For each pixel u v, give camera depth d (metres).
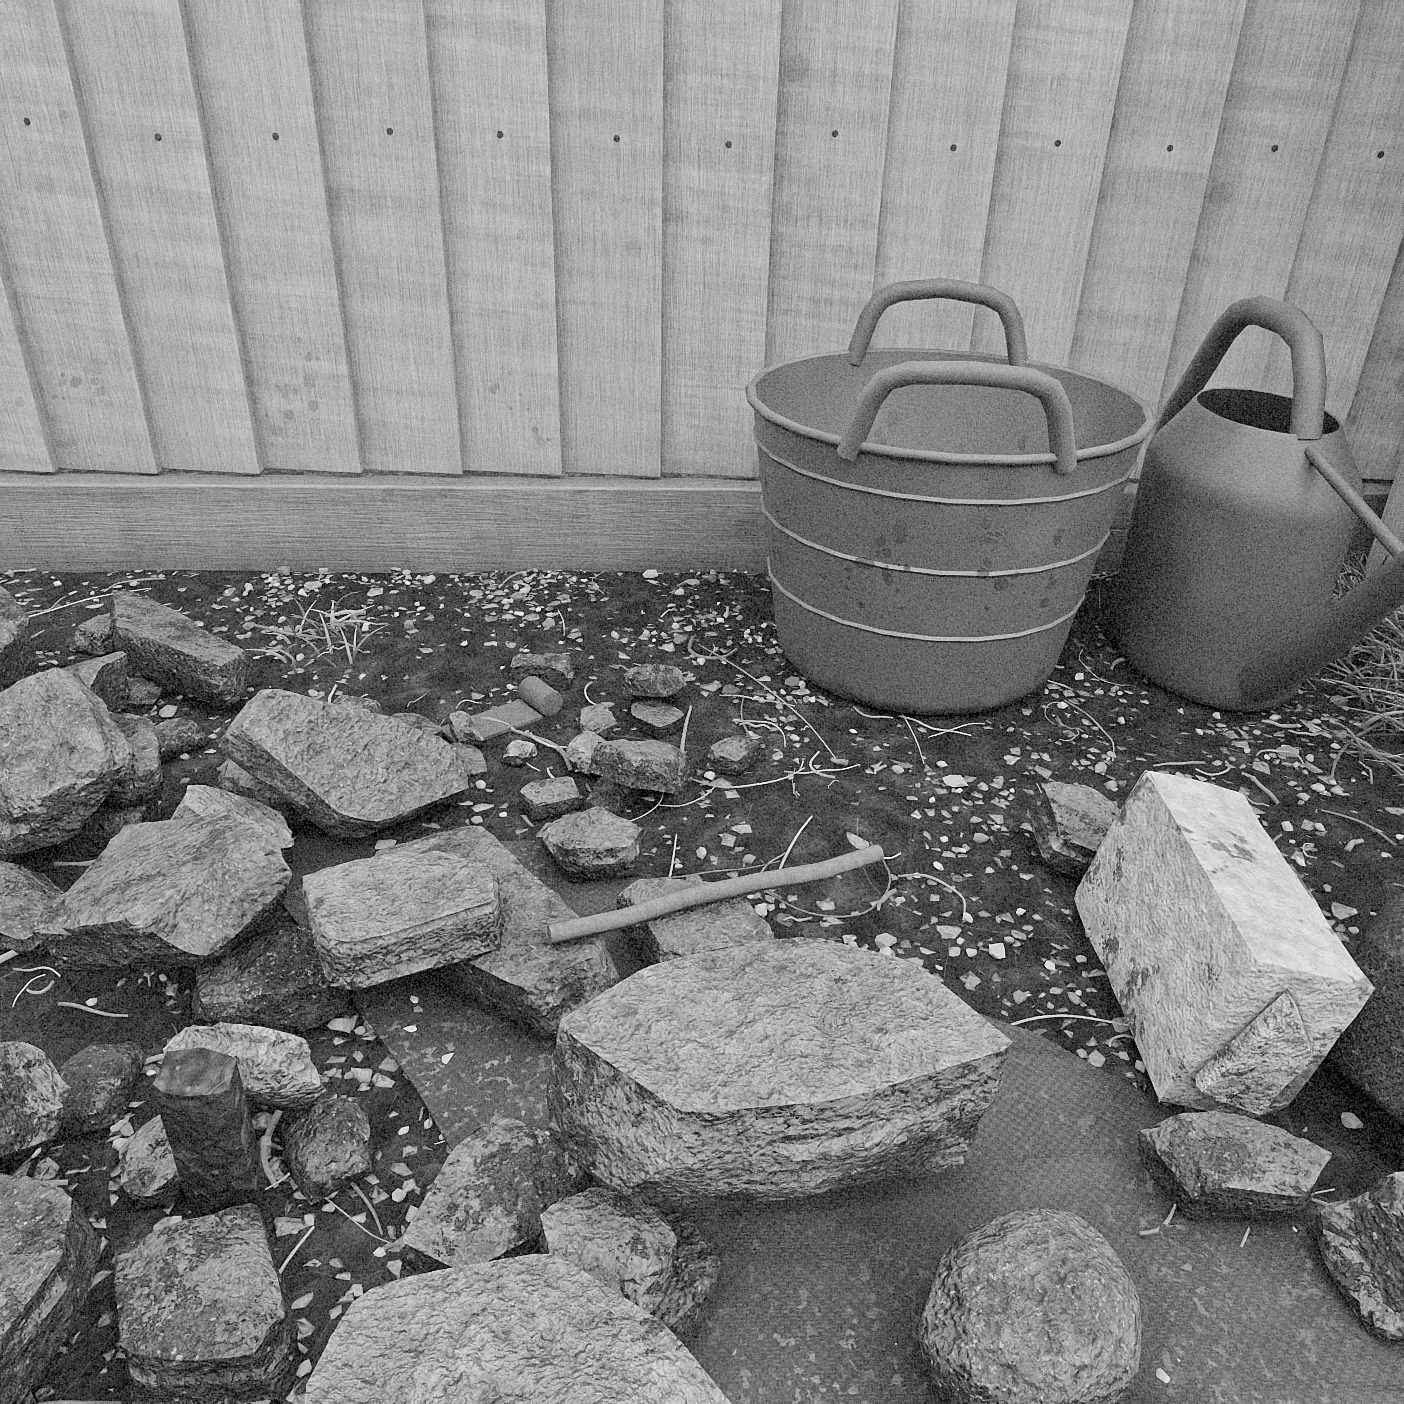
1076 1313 0.433
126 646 0.914
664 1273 0.457
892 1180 0.545
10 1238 0.444
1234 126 1.027
